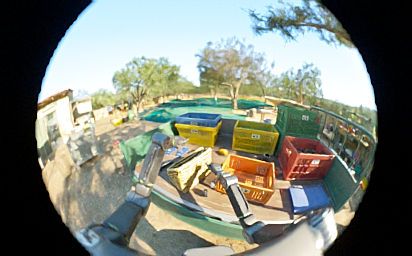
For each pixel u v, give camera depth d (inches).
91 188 32.33
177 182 25.19
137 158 35.93
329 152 18.80
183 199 23.86
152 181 13.61
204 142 52.04
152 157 13.71
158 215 34.38
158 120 196.75
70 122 82.58
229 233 18.14
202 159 28.52
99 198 29.52
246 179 29.64
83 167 45.53
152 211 35.73
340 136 59.60
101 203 27.30
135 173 31.11
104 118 274.61
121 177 52.56
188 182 25.72
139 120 205.21
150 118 216.83
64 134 65.58
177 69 275.72
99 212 21.19
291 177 25.86
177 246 21.07
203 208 21.37
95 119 261.33
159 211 36.65
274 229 5.97
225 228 17.70
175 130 59.50
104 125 180.45
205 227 21.02
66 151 50.99
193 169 26.42
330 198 10.41
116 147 90.34
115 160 68.80
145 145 39.88
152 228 26.90
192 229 29.86
